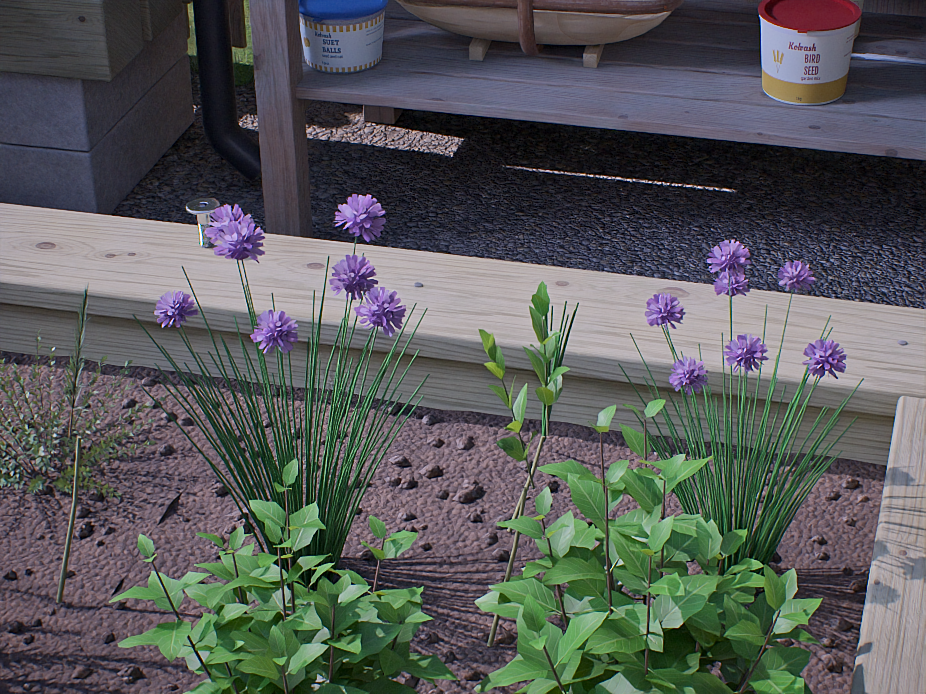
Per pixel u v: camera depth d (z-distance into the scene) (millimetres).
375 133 3707
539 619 1188
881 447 1674
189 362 1819
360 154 3633
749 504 1464
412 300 1767
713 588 1224
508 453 1416
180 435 1738
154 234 1881
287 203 3264
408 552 1589
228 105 3450
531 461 1689
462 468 1687
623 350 1690
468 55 3270
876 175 3527
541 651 1234
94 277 1813
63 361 1843
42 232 1888
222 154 3491
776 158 3590
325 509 1515
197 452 1719
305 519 1290
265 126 3202
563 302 1760
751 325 1721
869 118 3040
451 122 3742
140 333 1817
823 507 1633
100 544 1604
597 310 1747
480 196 3483
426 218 3416
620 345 1697
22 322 1847
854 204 3434
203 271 1819
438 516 1630
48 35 3211
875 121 3031
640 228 3373
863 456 1683
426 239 3352
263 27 3113
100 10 3163
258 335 1385
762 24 3069
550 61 3243
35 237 1880
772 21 3031
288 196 3257
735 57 3245
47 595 1552
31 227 1897
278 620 1313
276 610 1264
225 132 3470
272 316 1386
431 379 1759
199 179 3558
